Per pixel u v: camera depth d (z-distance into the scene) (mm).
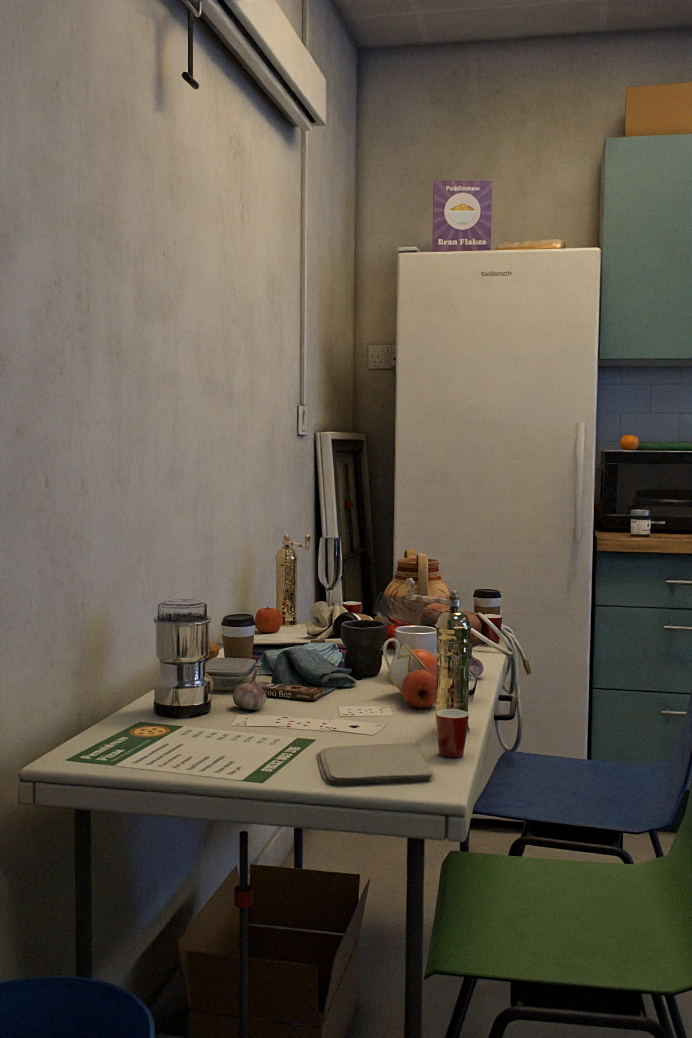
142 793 1368
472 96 3659
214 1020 1866
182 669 1670
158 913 2034
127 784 1371
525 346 3037
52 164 1542
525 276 3023
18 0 1436
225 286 2341
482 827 3206
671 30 3513
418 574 2307
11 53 1422
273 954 2205
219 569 2348
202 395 2209
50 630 1571
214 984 1849
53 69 1538
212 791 1347
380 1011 2162
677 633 3086
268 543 2739
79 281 1637
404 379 3115
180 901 2153
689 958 1445
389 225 3748
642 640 3107
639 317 3293
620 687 3130
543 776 2284
